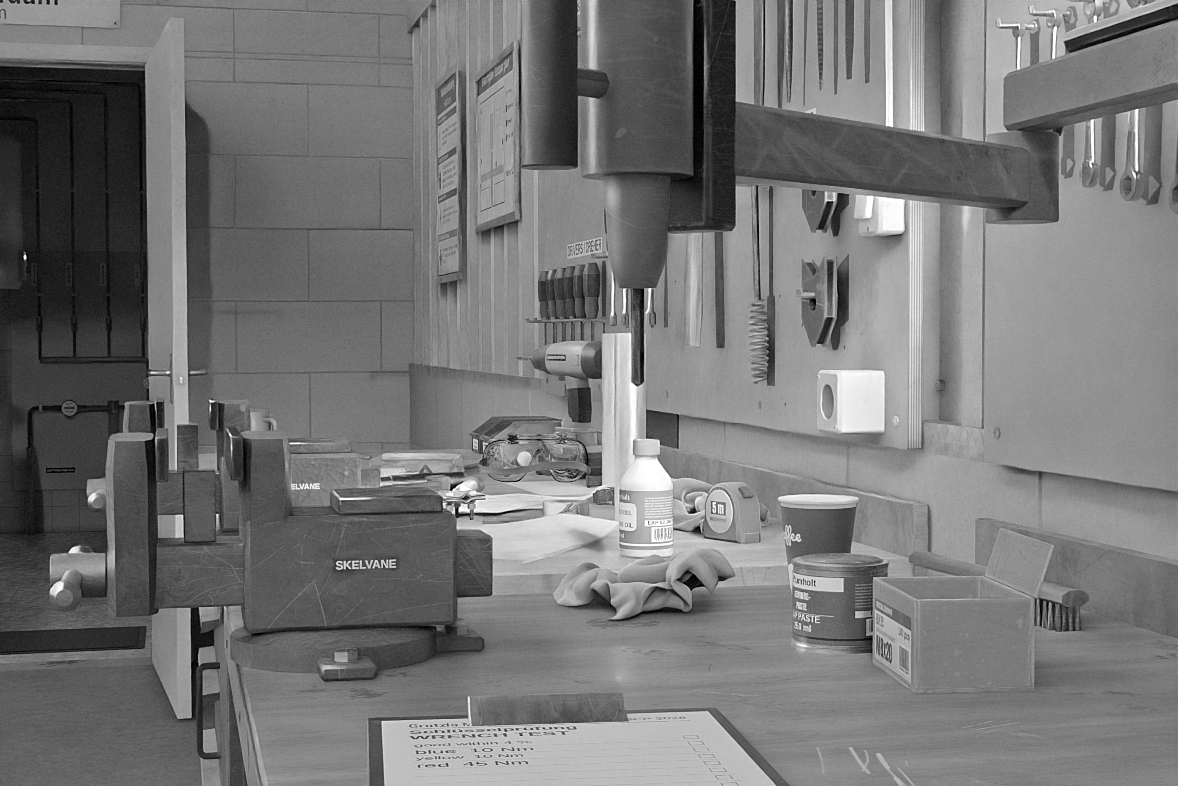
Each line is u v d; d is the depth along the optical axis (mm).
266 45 6069
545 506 2413
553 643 1417
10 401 10069
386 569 1334
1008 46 1714
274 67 6078
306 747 1061
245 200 6072
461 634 1388
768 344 2414
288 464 1313
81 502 10180
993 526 1757
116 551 1294
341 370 6169
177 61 5087
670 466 2897
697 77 1039
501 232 4588
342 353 6168
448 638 1375
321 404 6158
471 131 4949
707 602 1632
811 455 2313
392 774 979
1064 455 1615
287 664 1297
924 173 1230
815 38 2225
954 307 1969
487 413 4693
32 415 10086
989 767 1008
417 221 6064
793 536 1654
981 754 1039
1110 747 1056
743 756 1018
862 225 1998
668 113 997
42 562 8802
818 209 2139
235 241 6070
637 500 1948
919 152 1224
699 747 1041
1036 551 1245
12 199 9206
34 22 5888
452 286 5334
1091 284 1564
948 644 1216
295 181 6109
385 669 1308
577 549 2039
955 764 1015
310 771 1002
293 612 1319
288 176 6103
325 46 6116
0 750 4802
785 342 2347
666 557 1963
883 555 1976
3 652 6274
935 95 1999
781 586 1735
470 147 4951
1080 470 1587
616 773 980
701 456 2729
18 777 4507
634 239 1010
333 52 6123
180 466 2018
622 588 1542
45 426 10105
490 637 1446
